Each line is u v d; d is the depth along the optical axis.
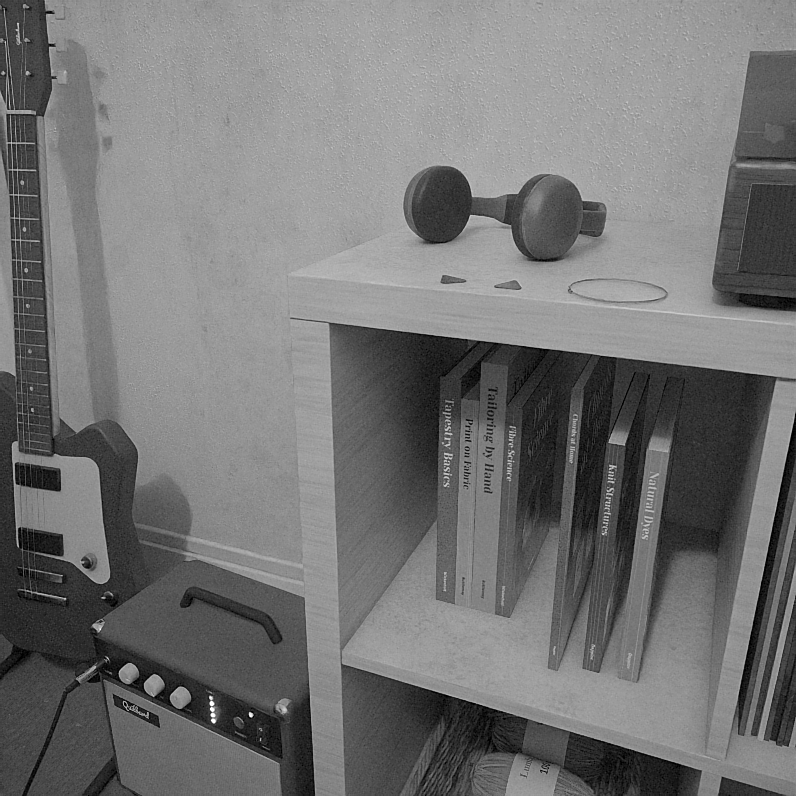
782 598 0.619
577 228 0.695
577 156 0.917
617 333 0.555
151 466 1.368
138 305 1.255
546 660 0.759
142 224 1.197
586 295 0.578
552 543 0.954
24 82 1.016
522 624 0.810
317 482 0.708
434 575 0.891
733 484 0.825
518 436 0.743
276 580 1.319
